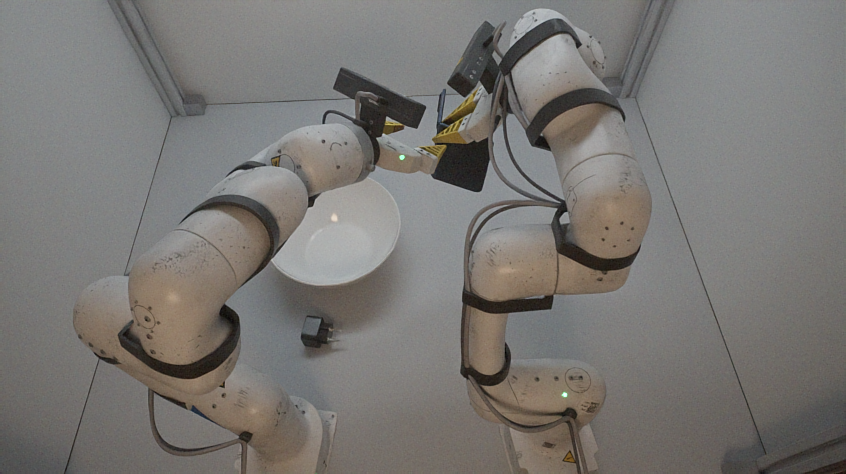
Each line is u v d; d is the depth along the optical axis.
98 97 1.033
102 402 0.955
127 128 1.132
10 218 0.797
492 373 0.638
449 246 1.118
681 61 1.109
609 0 1.163
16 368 0.797
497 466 0.885
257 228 0.510
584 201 0.518
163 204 1.191
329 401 0.948
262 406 0.669
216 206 0.504
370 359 0.988
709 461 0.883
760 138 0.866
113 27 1.096
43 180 0.871
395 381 0.965
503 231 0.589
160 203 1.193
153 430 0.679
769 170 0.848
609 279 0.572
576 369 0.683
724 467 0.865
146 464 0.897
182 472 0.889
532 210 1.164
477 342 0.622
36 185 0.855
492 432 0.914
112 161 1.071
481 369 0.637
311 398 0.951
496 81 0.688
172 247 0.460
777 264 0.838
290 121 1.323
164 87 1.273
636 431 0.910
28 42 0.851
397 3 1.149
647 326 1.013
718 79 0.978
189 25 1.174
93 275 0.993
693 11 1.054
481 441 0.906
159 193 1.208
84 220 0.973
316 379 0.970
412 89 1.346
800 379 0.799
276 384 0.706
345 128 0.643
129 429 0.928
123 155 1.112
